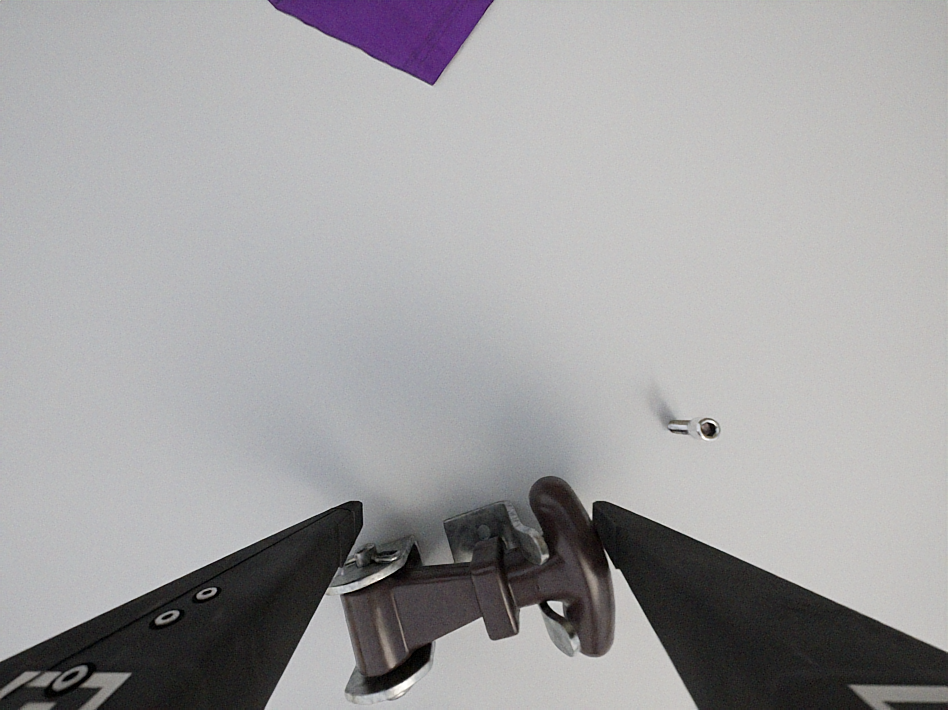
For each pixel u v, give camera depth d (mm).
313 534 102
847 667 53
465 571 113
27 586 142
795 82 177
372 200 169
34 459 150
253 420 152
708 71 179
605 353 155
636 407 151
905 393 150
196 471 149
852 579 138
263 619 71
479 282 161
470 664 135
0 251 167
